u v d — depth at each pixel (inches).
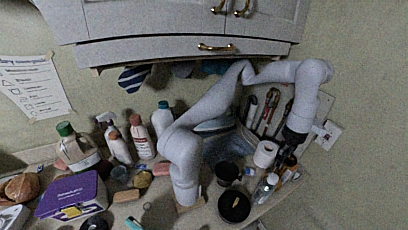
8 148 18.50
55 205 12.60
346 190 17.80
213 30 13.76
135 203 18.87
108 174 21.82
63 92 19.00
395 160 12.32
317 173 22.81
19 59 14.09
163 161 25.83
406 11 10.24
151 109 29.09
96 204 15.31
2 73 14.11
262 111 30.99
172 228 16.62
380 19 11.24
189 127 15.74
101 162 21.97
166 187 21.60
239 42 15.73
